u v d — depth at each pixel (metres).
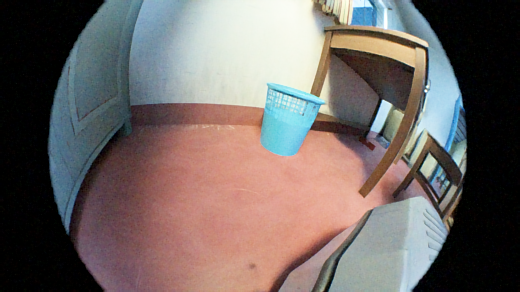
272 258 0.218
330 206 0.374
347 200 0.405
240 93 0.649
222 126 0.697
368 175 0.595
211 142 0.547
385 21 0.455
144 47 0.320
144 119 0.517
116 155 0.307
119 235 0.126
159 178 0.319
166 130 0.542
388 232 0.069
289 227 0.295
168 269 0.134
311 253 0.232
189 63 0.471
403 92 0.404
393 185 0.552
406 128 0.248
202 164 0.424
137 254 0.122
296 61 0.630
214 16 0.370
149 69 0.398
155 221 0.212
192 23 0.356
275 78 0.659
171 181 0.327
